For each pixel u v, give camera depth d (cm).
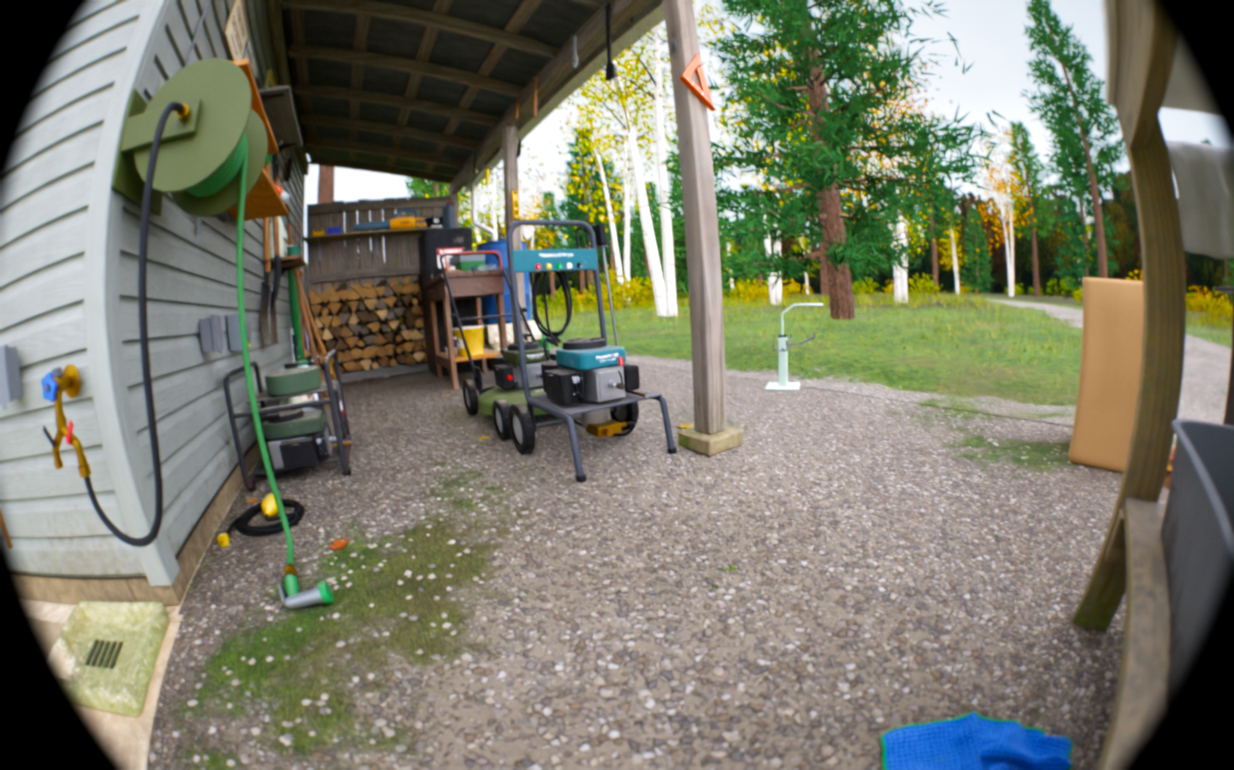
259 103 105.3
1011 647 42.2
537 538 104.0
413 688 52.7
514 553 96.9
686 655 62.0
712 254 151.3
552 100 275.5
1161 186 23.1
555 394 150.3
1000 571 62.0
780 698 49.6
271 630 58.0
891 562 77.1
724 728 45.8
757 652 60.4
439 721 46.8
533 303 177.8
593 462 155.8
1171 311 25.9
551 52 223.9
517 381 208.8
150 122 42.3
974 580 62.7
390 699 49.3
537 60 242.5
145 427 60.1
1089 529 59.7
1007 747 23.4
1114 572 33.0
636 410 186.0
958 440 135.6
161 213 68.5
